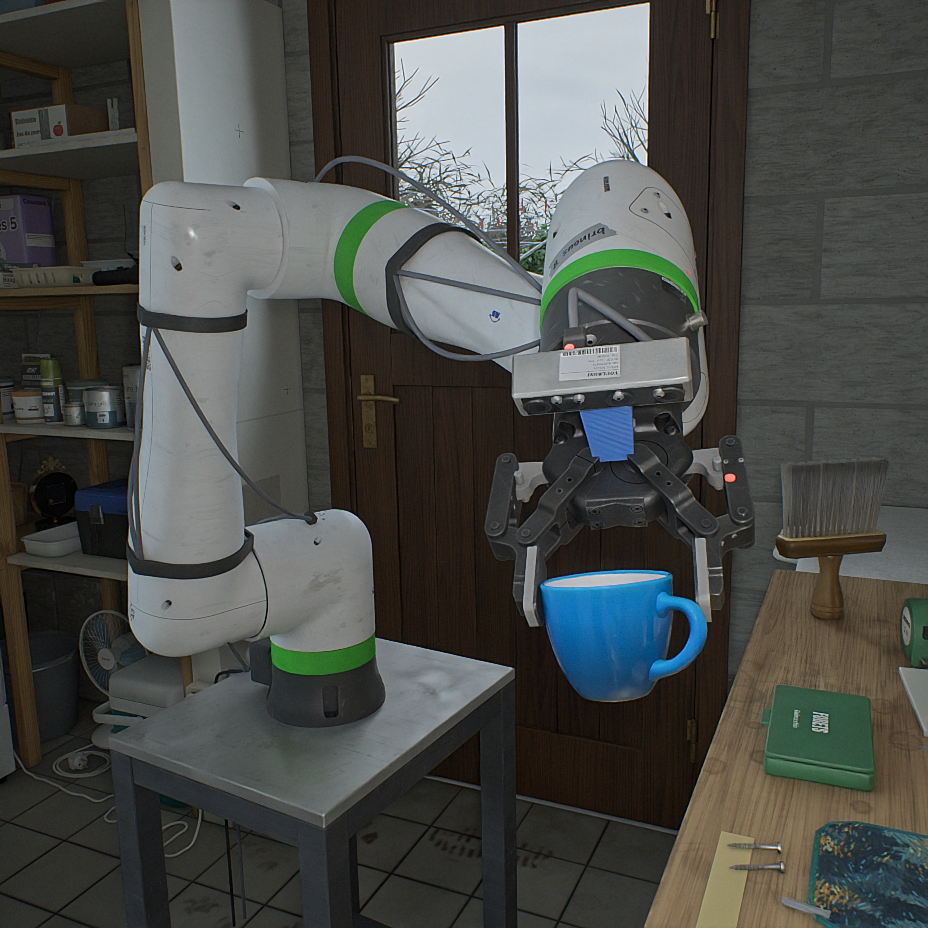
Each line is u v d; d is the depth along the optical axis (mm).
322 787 962
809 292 1810
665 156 1880
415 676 1241
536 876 1991
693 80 1831
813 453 1859
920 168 1690
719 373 1898
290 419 2324
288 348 2298
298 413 2355
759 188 1814
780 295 1833
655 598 428
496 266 819
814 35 1726
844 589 1208
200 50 1945
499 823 1274
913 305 1735
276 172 2212
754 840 659
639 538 2058
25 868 2059
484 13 1989
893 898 587
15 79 2602
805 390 1844
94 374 2638
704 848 651
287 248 889
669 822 2141
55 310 2696
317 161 2216
